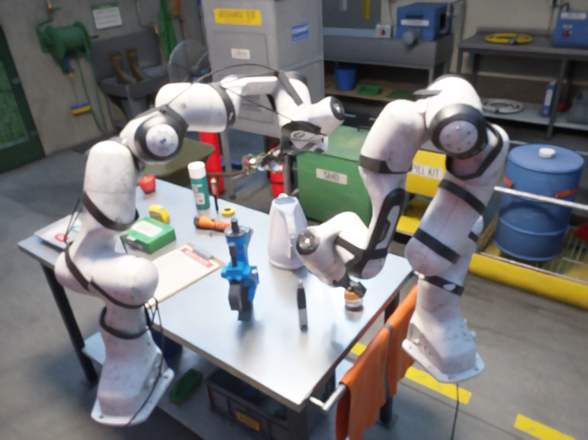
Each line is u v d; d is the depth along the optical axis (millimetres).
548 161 2487
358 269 1095
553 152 2504
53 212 3858
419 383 2172
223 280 1603
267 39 2989
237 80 1180
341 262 1220
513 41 4487
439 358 1189
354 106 5940
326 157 3137
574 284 2498
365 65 6104
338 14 6014
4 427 2080
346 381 1206
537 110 4884
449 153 898
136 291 1018
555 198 2386
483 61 5242
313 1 3157
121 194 1029
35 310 2777
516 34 4689
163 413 2103
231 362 1281
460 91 905
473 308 2592
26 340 2558
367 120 5443
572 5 4542
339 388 1195
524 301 2618
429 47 4927
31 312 2762
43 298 2872
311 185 3326
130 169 1044
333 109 1257
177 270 1657
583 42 4204
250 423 1698
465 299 2660
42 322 2680
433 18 4772
